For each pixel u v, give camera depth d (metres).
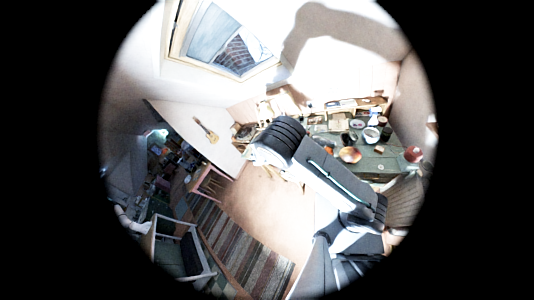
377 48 0.346
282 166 0.195
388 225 0.385
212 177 2.422
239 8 0.242
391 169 0.365
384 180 0.458
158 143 3.962
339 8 0.212
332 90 0.834
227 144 1.849
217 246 1.004
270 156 0.183
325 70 0.709
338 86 0.778
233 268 0.714
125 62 0.269
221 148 1.736
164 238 1.080
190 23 0.328
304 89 0.969
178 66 0.635
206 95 1.107
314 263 0.074
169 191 2.980
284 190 1.373
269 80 0.996
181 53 0.525
